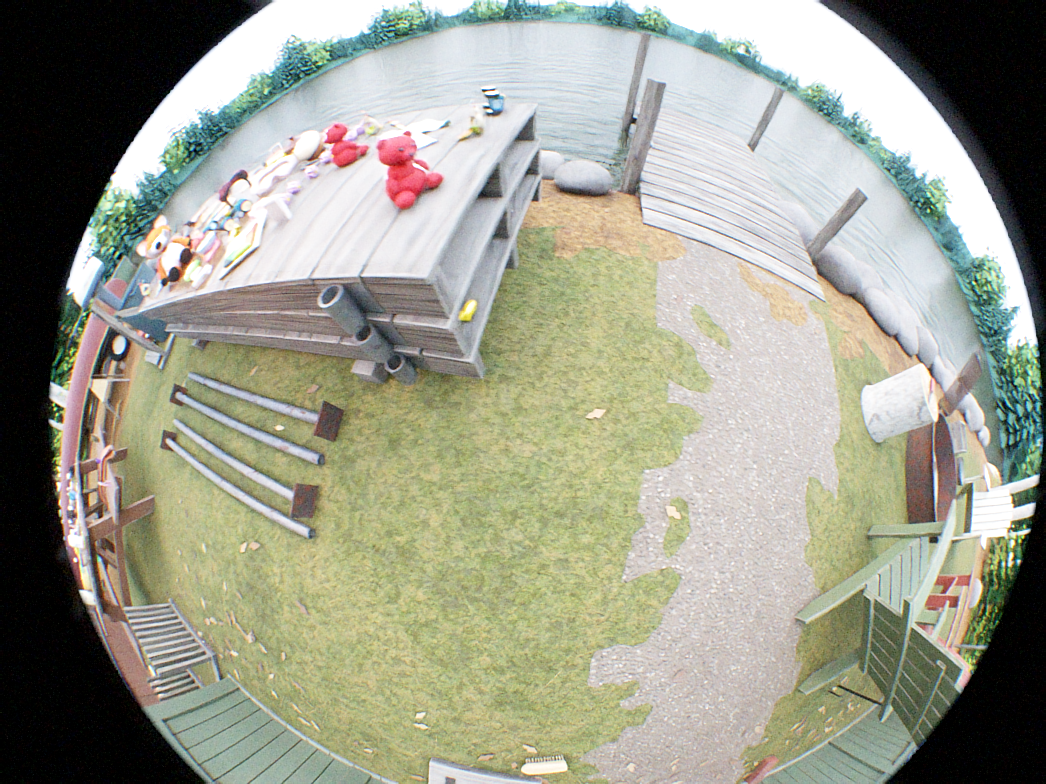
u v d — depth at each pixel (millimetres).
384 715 627
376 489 853
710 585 802
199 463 763
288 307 565
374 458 878
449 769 542
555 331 1006
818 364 1034
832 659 663
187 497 759
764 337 1046
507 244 812
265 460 850
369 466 870
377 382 923
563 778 572
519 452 900
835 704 552
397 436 899
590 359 983
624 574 814
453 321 583
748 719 623
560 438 914
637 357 991
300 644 673
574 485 880
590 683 713
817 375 1018
